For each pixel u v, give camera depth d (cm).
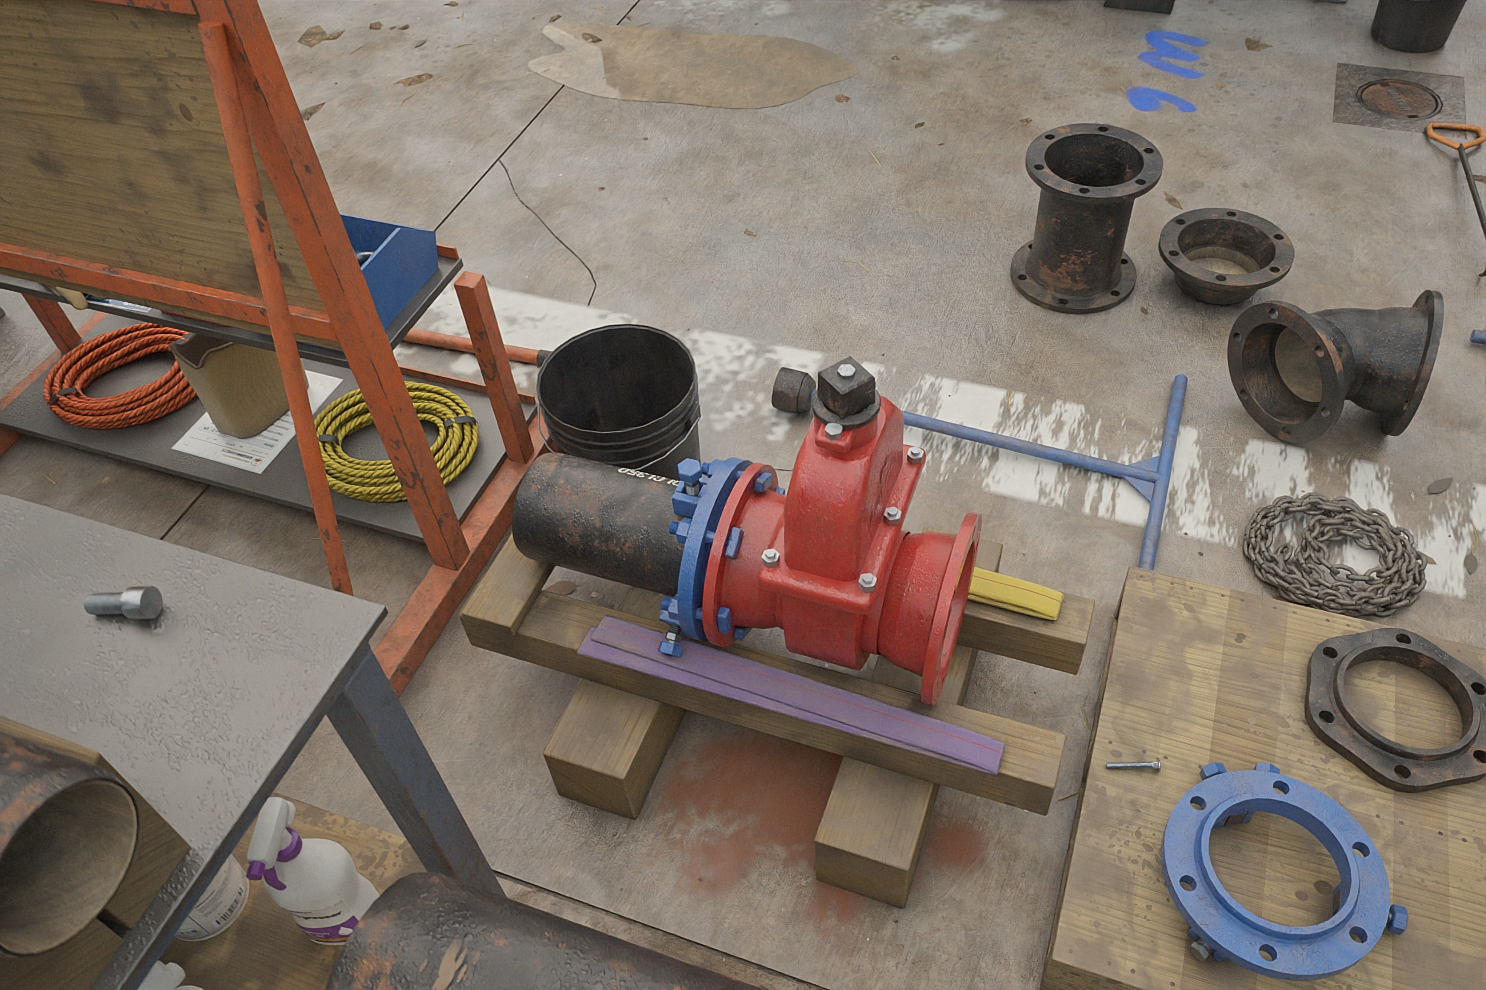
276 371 232.8
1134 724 175.5
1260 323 221.3
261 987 137.6
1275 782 161.2
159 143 156.3
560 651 180.5
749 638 205.1
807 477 141.9
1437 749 165.4
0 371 266.4
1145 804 166.9
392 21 370.8
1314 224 273.6
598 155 311.6
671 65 341.2
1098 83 320.8
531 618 182.4
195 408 242.3
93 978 84.4
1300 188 283.2
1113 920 156.2
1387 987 148.5
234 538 228.0
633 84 335.2
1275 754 170.8
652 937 170.9
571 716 180.5
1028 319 257.2
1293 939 146.0
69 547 113.1
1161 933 154.7
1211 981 150.3
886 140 308.2
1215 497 220.2
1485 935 152.0
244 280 172.3
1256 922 146.3
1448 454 223.8
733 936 170.3
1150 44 333.1
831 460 141.8
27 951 71.4
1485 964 149.6
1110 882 159.6
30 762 72.5
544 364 216.4
